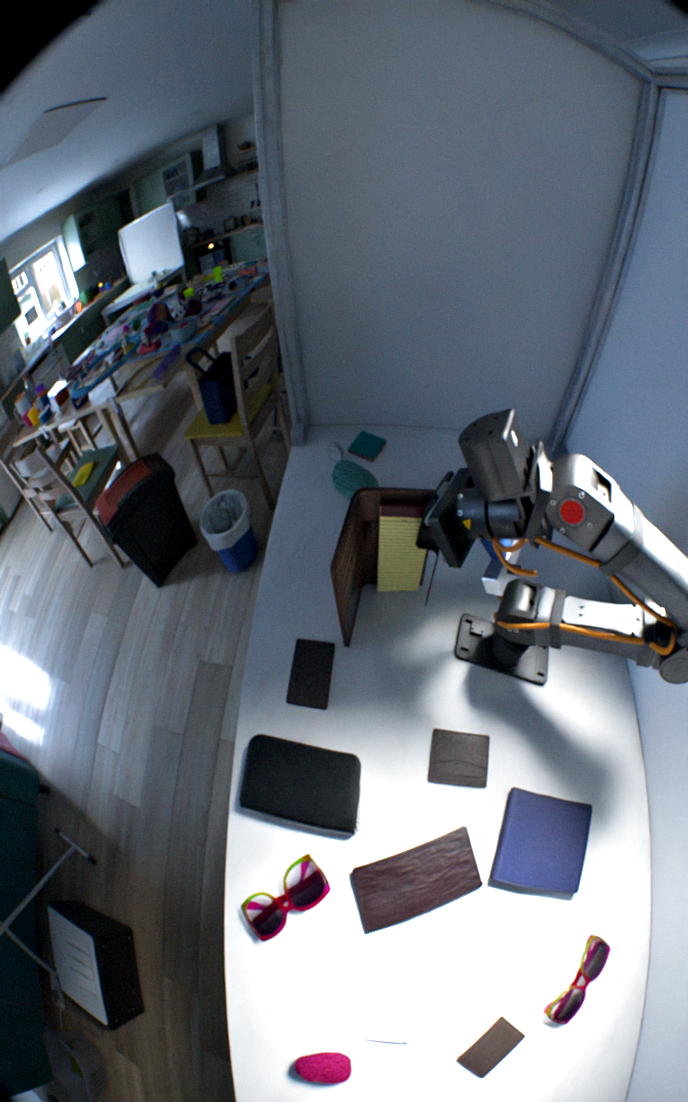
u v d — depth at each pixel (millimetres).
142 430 2169
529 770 483
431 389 769
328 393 780
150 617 1422
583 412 707
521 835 419
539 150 301
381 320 634
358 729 514
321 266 533
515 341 646
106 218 1934
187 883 911
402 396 788
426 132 314
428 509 420
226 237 2828
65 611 1400
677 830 339
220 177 2207
